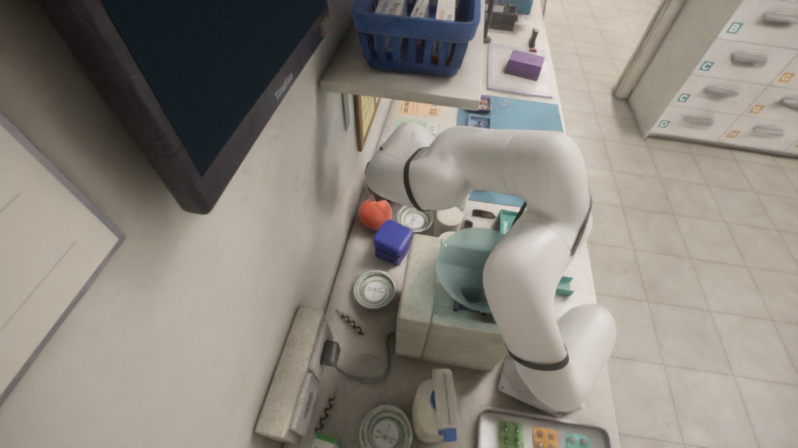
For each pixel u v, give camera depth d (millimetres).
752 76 2145
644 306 1803
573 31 3720
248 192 384
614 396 1533
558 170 368
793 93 2178
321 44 525
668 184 2357
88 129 194
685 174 2426
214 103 230
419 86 526
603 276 1904
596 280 1887
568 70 3212
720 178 2417
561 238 391
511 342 422
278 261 495
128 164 225
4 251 155
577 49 3473
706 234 2107
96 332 218
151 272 259
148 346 266
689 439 1435
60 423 201
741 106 2304
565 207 389
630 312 1780
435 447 637
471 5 545
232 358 402
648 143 2616
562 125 1233
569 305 819
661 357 1644
